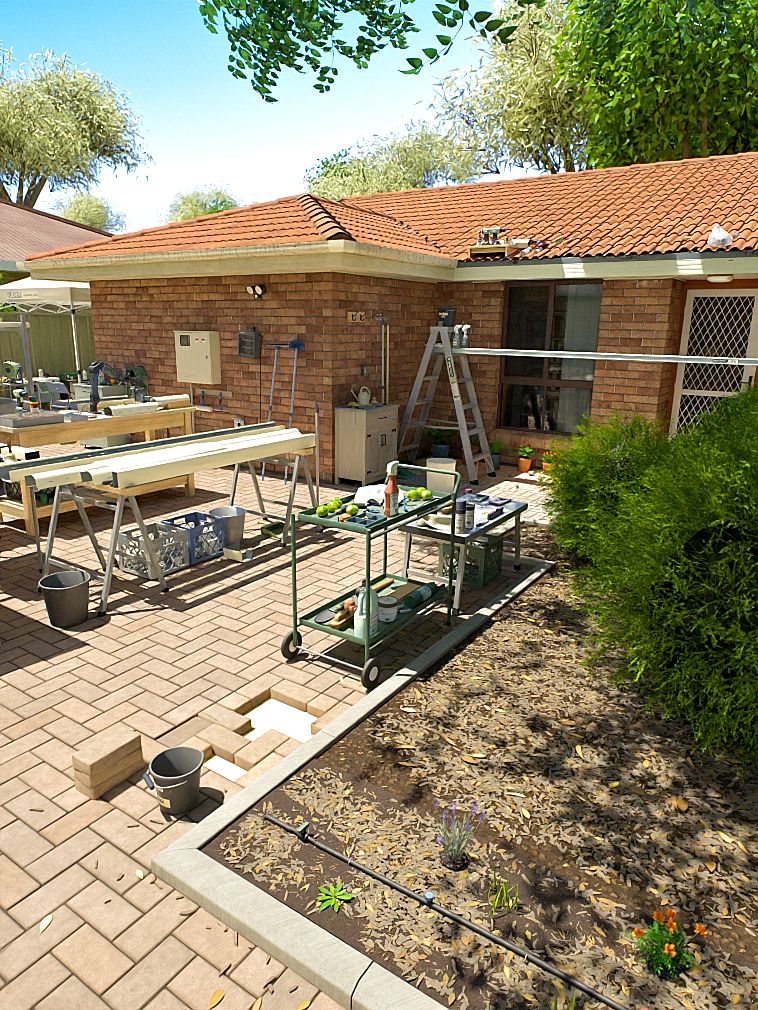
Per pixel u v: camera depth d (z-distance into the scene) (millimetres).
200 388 8145
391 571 4766
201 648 3610
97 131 31472
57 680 3265
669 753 2702
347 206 9731
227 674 3343
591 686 3199
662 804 2413
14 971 1806
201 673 3349
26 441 5254
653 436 4419
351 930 1872
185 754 2491
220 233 7617
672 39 13457
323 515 3324
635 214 7977
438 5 2815
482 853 2153
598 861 2151
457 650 3537
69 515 6010
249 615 4018
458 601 4048
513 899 1980
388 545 5323
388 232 8118
